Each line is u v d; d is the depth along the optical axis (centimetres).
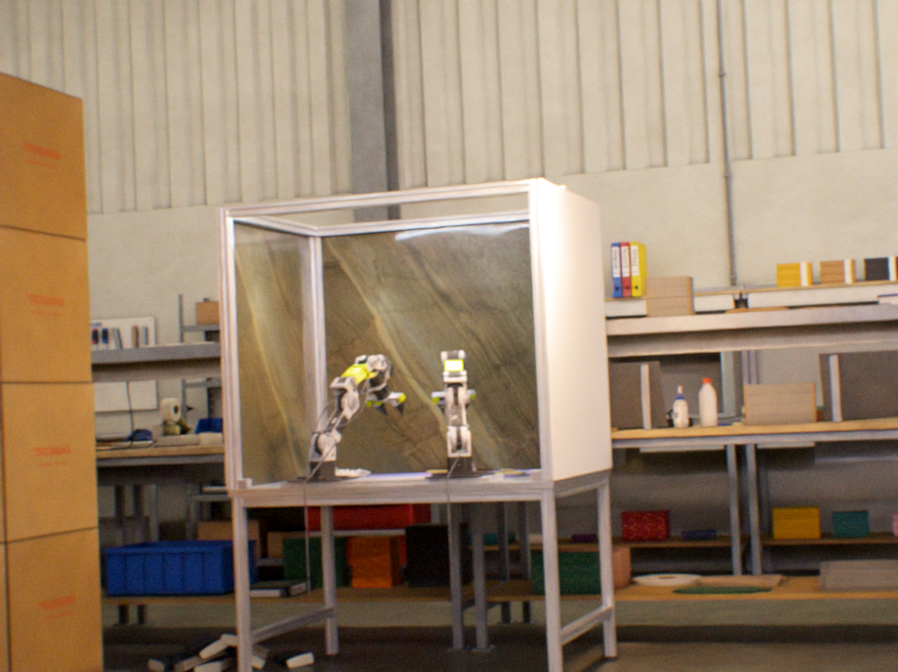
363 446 683.9
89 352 584.4
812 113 946.3
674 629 723.3
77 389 573.5
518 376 662.9
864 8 943.3
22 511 535.2
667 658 644.1
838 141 942.9
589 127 983.6
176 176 1060.6
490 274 667.9
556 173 988.6
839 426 645.0
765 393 668.9
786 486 944.4
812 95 947.0
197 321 1014.6
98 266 1074.8
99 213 1079.8
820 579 662.0
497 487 572.8
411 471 676.7
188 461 727.7
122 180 1075.4
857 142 938.6
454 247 673.2
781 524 901.3
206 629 793.1
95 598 577.7
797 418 665.0
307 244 689.0
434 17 1013.6
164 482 765.9
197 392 1051.9
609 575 643.6
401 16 1021.6
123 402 1064.5
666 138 970.7
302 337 678.7
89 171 1082.8
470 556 988.2
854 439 646.1
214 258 1051.2
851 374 659.3
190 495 1051.2
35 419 546.0
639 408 689.3
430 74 1013.3
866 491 931.6
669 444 666.9
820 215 943.4
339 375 688.2
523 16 1001.2
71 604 561.7
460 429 587.2
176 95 1062.3
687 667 620.7
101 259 1074.3
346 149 1031.6
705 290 954.0
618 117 982.5
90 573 575.2
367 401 637.4
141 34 1070.8
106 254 1073.4
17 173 544.3
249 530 998.4
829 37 948.5
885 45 935.8
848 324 666.6
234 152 1053.4
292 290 671.8
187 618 839.8
